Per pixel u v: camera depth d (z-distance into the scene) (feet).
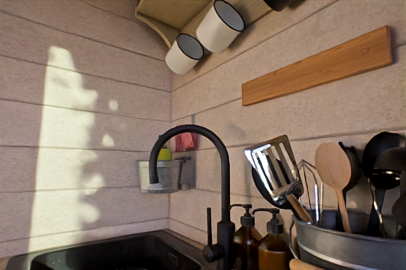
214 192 2.416
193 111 2.858
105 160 2.765
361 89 1.347
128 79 3.033
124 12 3.089
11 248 2.191
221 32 2.015
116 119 2.888
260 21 2.043
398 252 0.775
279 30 1.868
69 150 2.546
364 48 1.294
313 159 1.557
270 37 1.952
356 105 1.362
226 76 2.384
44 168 2.395
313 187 1.543
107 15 2.944
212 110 2.538
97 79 2.797
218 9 2.169
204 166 2.589
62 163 2.495
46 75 2.484
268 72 1.932
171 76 3.436
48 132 2.444
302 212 1.042
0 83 2.255
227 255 1.772
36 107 2.401
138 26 3.189
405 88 1.188
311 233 0.954
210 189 2.472
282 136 1.198
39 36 2.482
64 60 2.601
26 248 2.253
